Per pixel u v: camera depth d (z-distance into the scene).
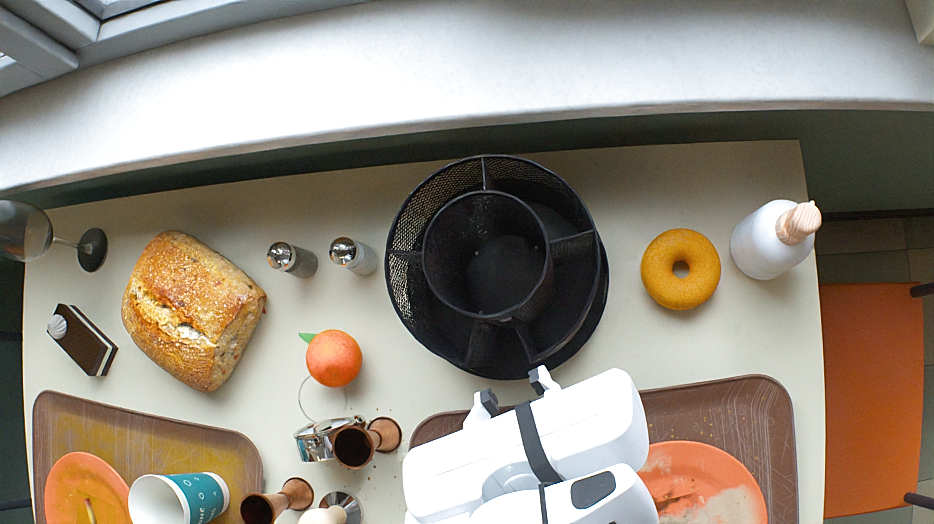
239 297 0.721
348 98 0.604
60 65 0.612
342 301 0.767
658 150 0.736
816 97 0.534
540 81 0.577
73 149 0.659
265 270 0.790
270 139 0.613
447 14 0.603
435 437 0.716
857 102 0.531
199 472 0.760
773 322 0.684
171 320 0.693
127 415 0.777
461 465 0.466
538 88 0.576
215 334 0.707
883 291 0.925
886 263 1.352
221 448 0.760
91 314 0.827
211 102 0.631
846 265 1.370
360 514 0.713
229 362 0.733
